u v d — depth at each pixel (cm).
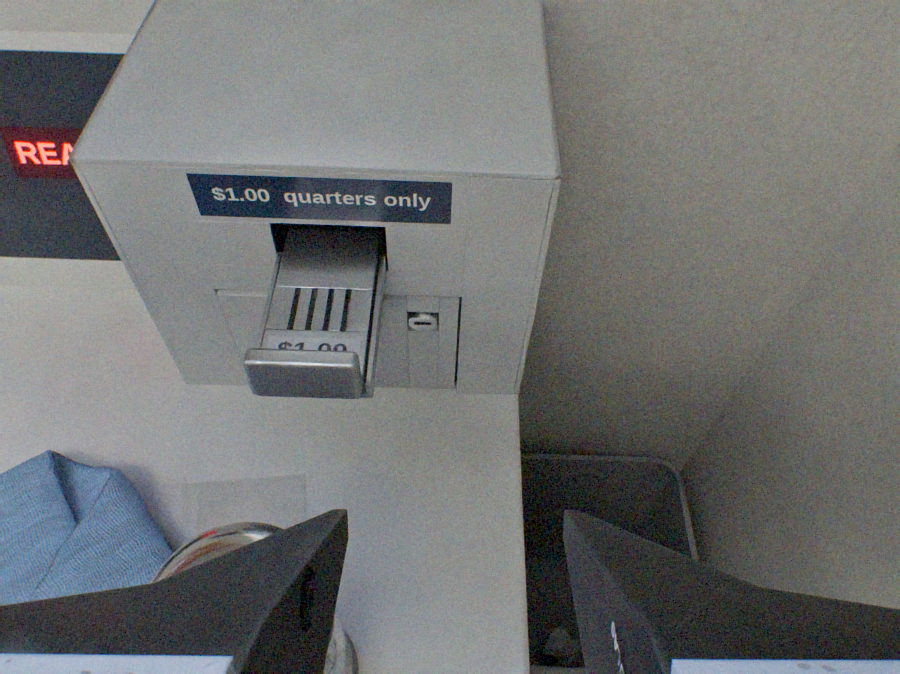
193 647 6.7
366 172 33.1
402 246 37.1
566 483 111.1
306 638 9.1
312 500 43.9
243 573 8.7
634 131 61.6
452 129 34.8
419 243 36.9
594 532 10.8
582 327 84.8
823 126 60.7
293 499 43.8
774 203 68.0
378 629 39.3
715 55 55.5
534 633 125.9
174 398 48.1
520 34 40.3
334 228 38.3
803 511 76.3
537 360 90.8
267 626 7.3
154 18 40.4
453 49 39.2
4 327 51.4
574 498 115.1
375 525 43.0
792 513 78.7
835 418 70.7
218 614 7.3
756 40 54.4
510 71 38.0
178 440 46.2
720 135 61.7
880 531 62.8
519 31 40.5
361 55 38.6
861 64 55.9
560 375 93.5
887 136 61.4
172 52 38.3
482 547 42.4
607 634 8.8
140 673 6.0
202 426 46.9
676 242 72.7
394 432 47.0
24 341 50.7
